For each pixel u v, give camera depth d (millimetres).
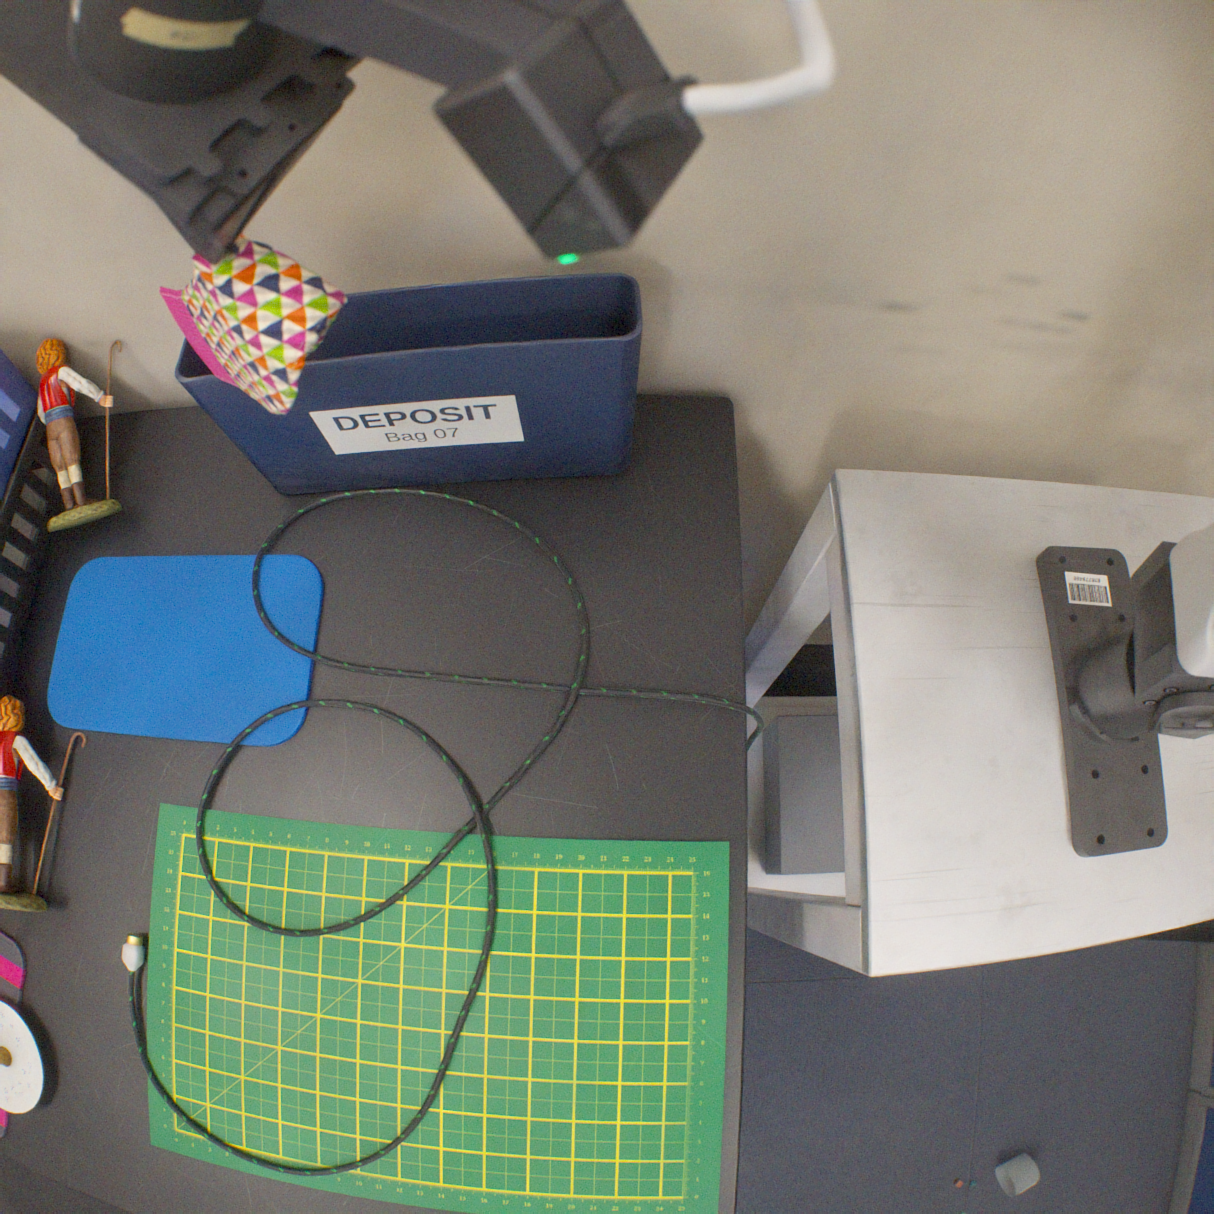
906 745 405
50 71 111
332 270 421
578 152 117
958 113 296
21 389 442
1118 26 223
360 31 110
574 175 119
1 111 258
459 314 402
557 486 505
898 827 390
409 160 344
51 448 460
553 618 473
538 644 467
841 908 424
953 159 324
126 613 471
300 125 159
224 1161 346
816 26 95
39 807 426
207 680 455
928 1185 915
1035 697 413
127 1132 350
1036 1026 1002
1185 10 199
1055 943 362
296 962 395
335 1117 362
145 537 496
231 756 442
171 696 451
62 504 509
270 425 414
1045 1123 938
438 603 477
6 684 445
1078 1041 986
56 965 388
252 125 148
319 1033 381
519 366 382
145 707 448
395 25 106
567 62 110
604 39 115
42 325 436
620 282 385
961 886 377
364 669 457
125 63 112
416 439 444
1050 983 1027
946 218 365
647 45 124
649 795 435
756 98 102
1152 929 360
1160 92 250
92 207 343
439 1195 346
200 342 297
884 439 591
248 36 119
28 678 458
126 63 112
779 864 886
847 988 1043
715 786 436
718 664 462
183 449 522
